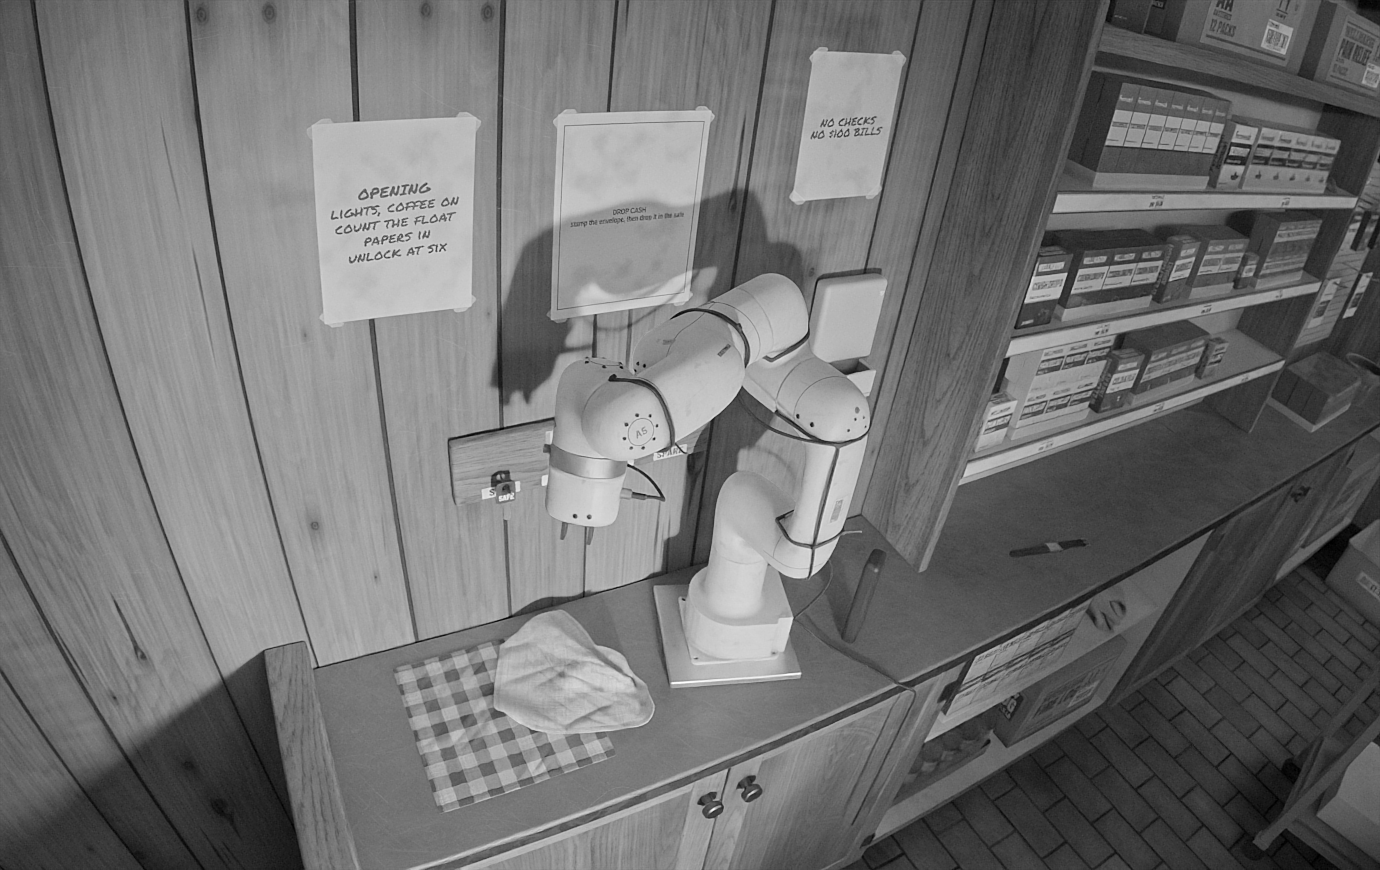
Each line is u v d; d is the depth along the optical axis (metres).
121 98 0.588
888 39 0.944
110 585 0.826
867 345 1.186
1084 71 0.895
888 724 1.304
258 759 1.093
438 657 1.099
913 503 1.341
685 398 0.753
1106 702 2.130
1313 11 1.102
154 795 1.027
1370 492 2.928
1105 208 1.062
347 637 1.052
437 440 0.956
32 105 0.549
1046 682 1.846
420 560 1.043
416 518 1.003
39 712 0.855
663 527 1.239
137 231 0.656
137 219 0.651
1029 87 0.969
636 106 0.844
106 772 0.960
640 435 0.736
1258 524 1.930
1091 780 2.040
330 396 0.854
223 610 0.927
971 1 0.967
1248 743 2.162
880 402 1.328
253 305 0.755
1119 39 0.894
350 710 1.004
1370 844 1.591
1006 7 0.967
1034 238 1.021
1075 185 1.048
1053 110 0.946
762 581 1.118
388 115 0.723
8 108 0.538
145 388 0.737
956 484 1.259
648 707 1.060
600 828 1.034
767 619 1.124
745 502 1.020
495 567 1.116
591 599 1.232
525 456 1.012
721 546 1.071
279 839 1.216
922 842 1.862
